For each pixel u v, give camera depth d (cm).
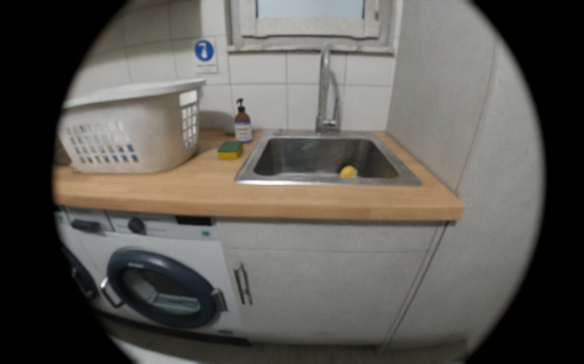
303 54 87.4
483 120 41.5
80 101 44.5
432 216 47.7
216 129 103.3
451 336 83.6
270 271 63.7
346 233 55.8
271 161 92.2
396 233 55.3
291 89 94.1
